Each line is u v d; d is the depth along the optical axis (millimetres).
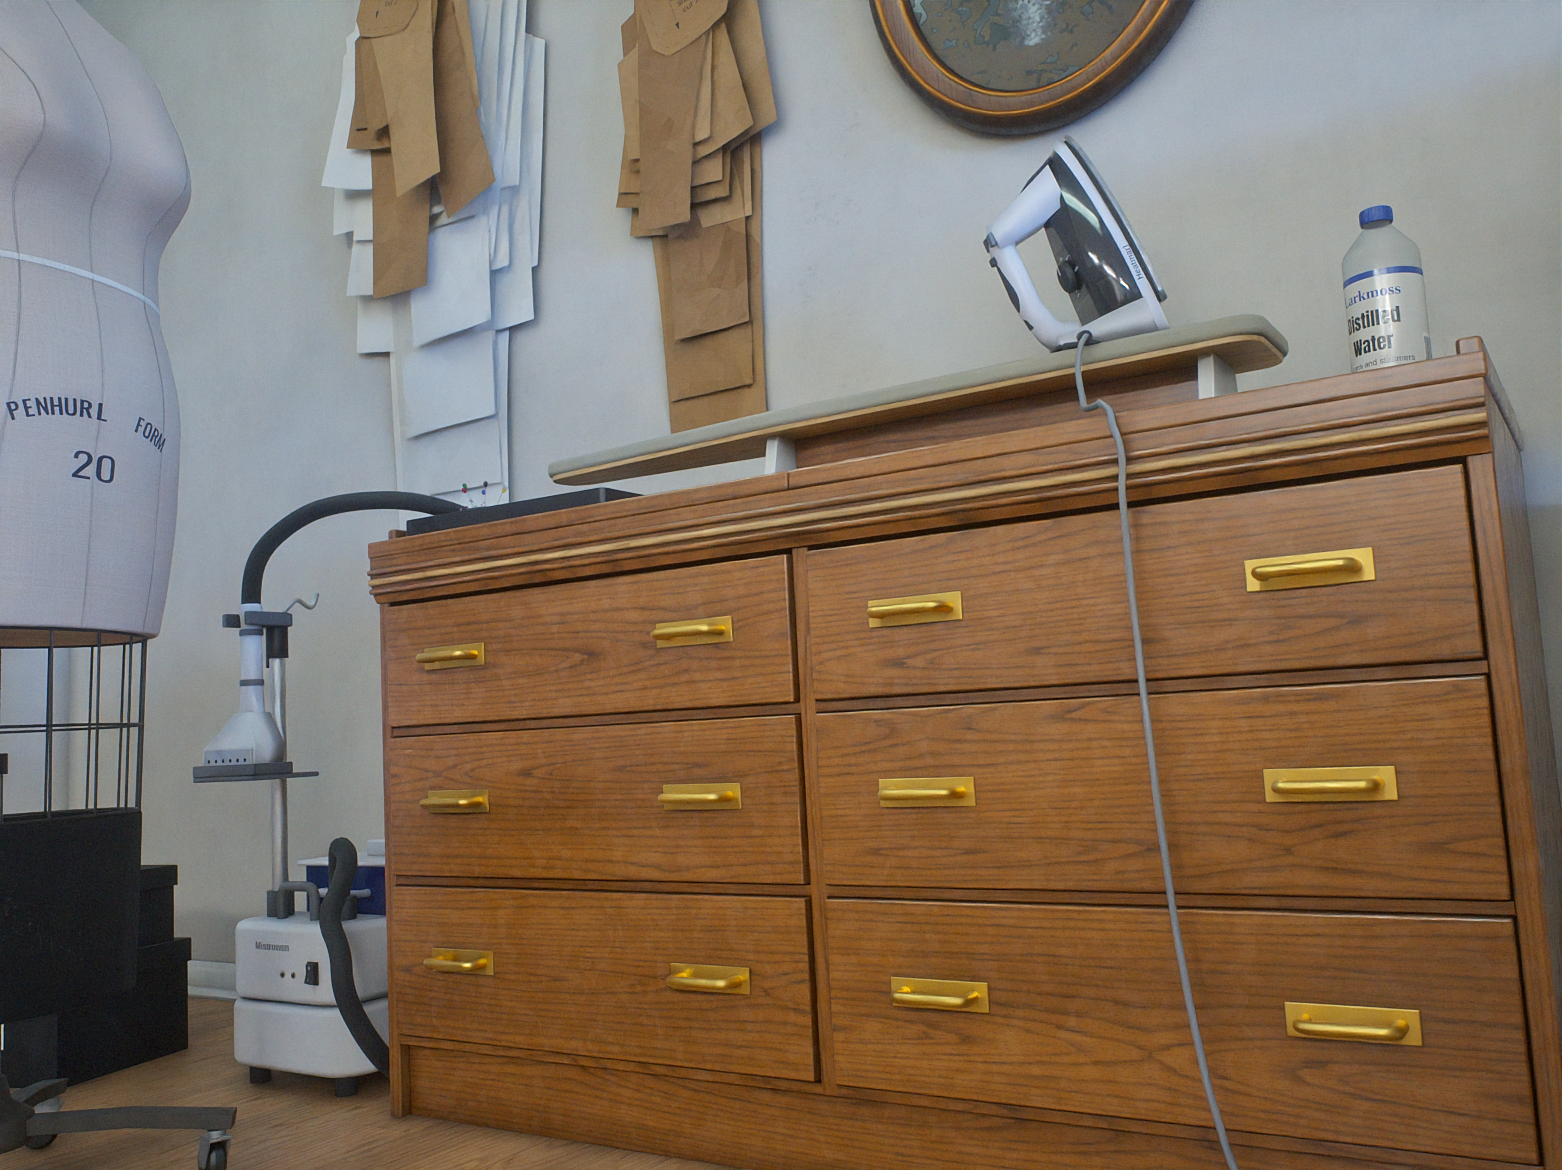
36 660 3145
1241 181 1768
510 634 1758
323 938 1883
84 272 1575
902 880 1427
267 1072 2071
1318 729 1211
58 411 1514
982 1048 1367
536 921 1703
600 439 2345
